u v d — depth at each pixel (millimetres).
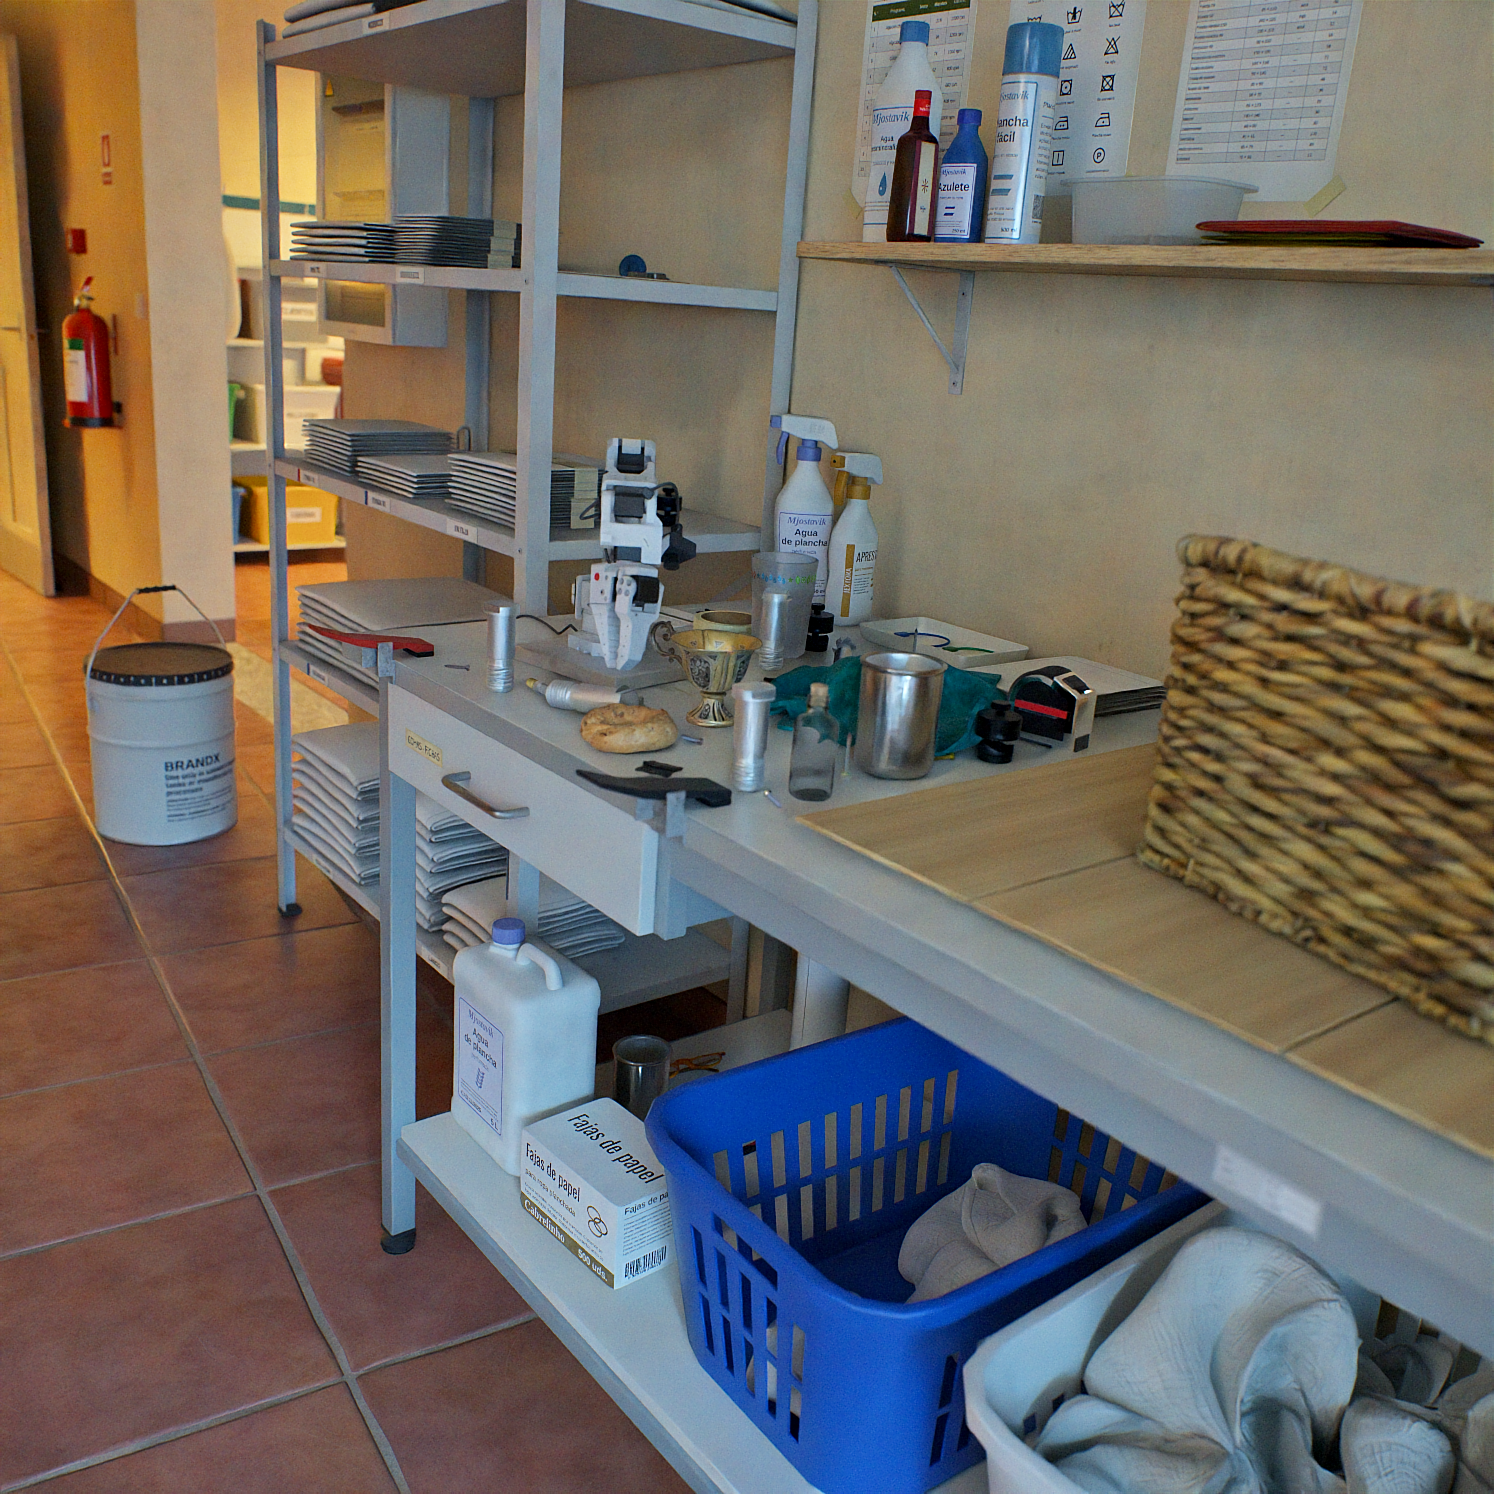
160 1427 1622
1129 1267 1277
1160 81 1621
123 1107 2237
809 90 2056
